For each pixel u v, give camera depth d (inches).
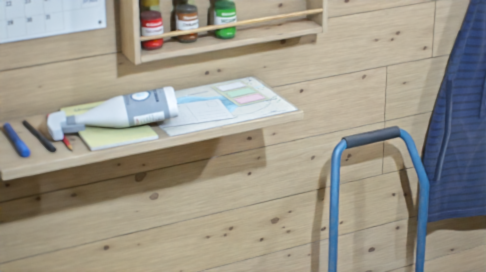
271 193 110.72
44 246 101.21
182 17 97.13
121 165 101.81
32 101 95.55
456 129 115.02
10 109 94.90
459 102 113.72
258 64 104.57
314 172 112.22
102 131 92.96
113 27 96.49
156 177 103.97
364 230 118.08
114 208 103.12
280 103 99.40
